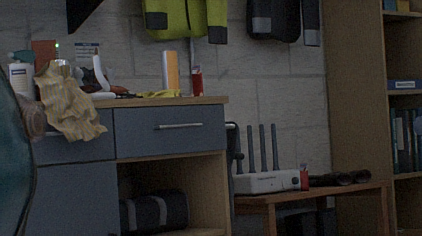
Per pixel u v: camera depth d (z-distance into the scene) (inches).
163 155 125.20
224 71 161.52
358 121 175.28
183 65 155.04
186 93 155.25
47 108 111.61
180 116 126.66
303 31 167.15
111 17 145.31
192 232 130.77
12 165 43.96
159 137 123.91
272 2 164.61
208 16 151.03
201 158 135.34
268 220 144.85
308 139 175.83
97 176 116.59
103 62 143.77
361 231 175.77
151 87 150.07
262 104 167.66
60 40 138.50
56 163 112.56
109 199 117.68
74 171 114.25
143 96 126.62
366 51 173.58
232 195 135.57
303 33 167.19
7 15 132.57
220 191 133.23
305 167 152.14
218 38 151.09
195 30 152.49
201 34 153.33
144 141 122.12
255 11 159.34
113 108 122.09
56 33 138.07
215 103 131.21
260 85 167.57
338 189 156.12
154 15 143.27
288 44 173.44
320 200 173.35
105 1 144.61
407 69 183.91
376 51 172.20
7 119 44.33
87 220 115.20
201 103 129.34
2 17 132.00
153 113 123.41
